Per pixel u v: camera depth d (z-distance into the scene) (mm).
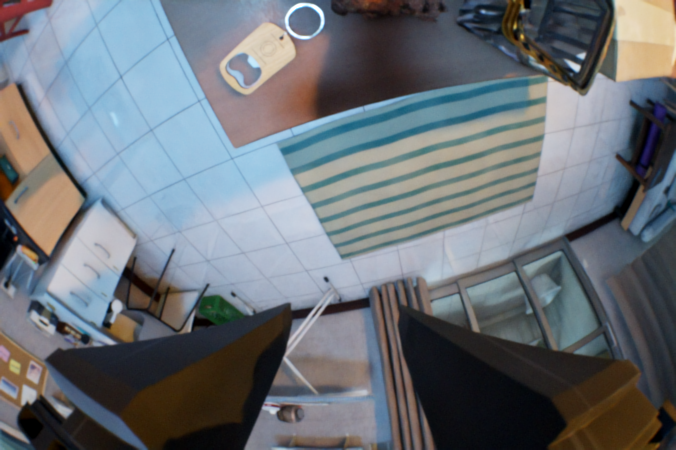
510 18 104
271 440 1275
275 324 75
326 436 1249
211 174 1115
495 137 1047
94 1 446
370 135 1034
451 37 178
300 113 226
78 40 532
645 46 80
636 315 845
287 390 1564
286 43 174
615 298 1021
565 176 1225
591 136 1013
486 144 1074
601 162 1145
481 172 1186
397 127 1013
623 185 1309
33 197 660
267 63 185
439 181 1215
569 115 938
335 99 219
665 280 735
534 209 1411
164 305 1658
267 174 1141
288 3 157
